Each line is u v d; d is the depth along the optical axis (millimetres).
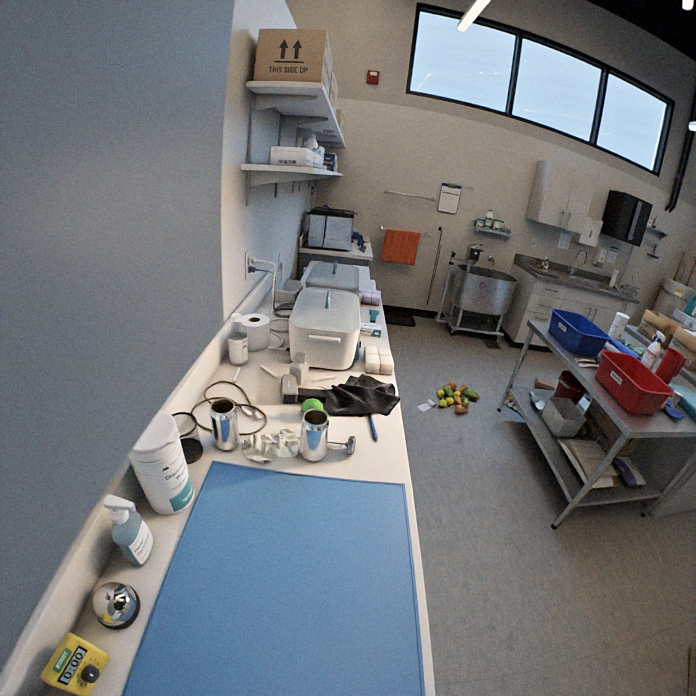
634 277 3542
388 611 471
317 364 1109
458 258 3351
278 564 532
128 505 421
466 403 2475
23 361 72
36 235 70
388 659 396
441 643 1037
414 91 2779
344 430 880
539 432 1938
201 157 166
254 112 1016
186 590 456
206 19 121
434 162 3135
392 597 495
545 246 3481
